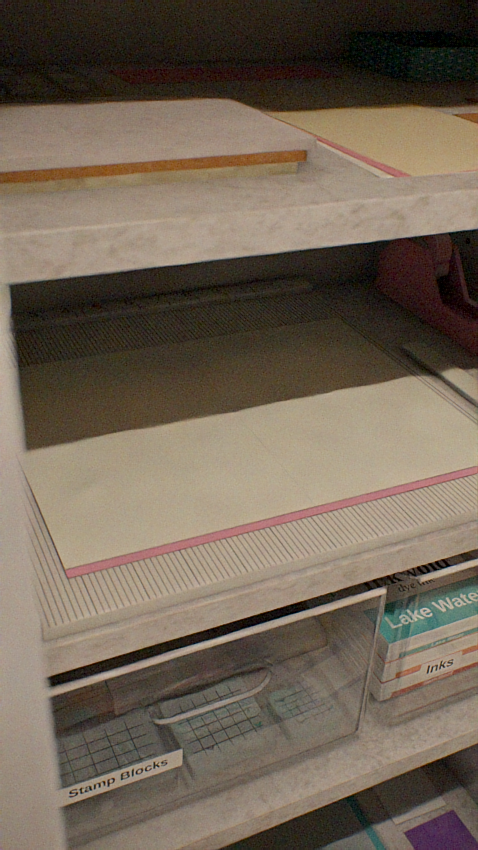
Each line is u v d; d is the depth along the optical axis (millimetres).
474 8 690
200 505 459
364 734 563
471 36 699
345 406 559
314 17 647
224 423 534
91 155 322
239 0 616
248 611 425
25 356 602
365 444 520
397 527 453
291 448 512
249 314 682
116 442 509
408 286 720
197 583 408
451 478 494
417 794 910
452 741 566
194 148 339
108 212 305
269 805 515
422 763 563
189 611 407
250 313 684
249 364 605
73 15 574
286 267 748
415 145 410
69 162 320
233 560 424
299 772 536
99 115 379
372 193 342
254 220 317
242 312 685
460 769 922
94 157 323
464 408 567
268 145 353
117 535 434
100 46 592
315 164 377
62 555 419
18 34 566
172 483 476
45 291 663
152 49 607
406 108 490
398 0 669
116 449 503
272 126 377
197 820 505
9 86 483
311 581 434
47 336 631
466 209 357
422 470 498
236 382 581
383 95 532
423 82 581
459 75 590
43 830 127
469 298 757
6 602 103
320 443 519
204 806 513
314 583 436
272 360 612
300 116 456
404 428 539
